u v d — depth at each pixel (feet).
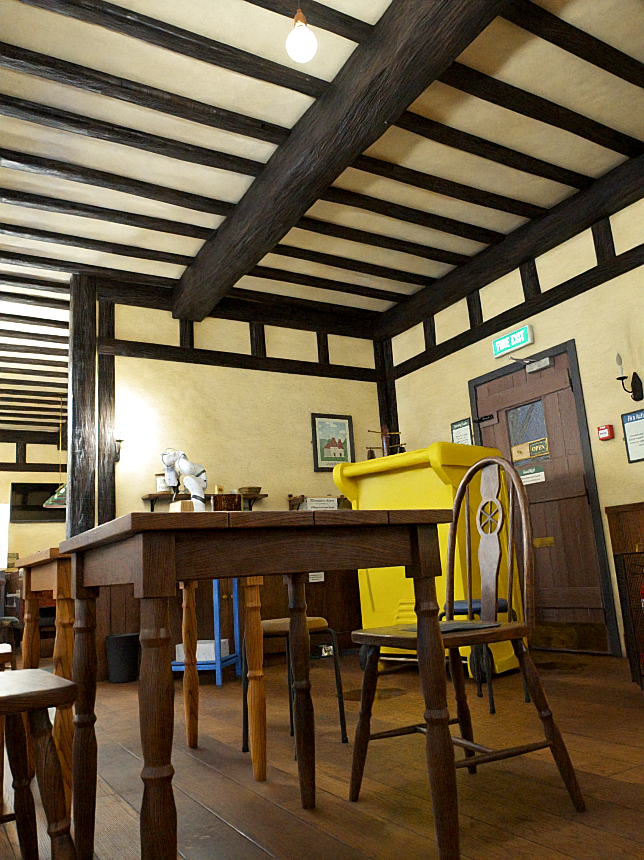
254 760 6.894
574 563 14.688
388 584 13.211
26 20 9.354
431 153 13.032
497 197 14.618
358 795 6.080
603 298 14.393
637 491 13.468
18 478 32.048
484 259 17.012
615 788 5.933
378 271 17.751
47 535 32.149
